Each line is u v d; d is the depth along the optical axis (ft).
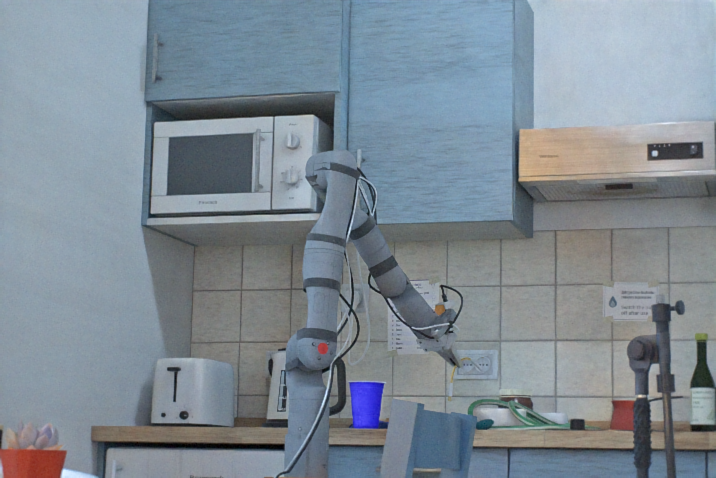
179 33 13.543
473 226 13.121
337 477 11.865
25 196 11.403
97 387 12.498
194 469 12.107
